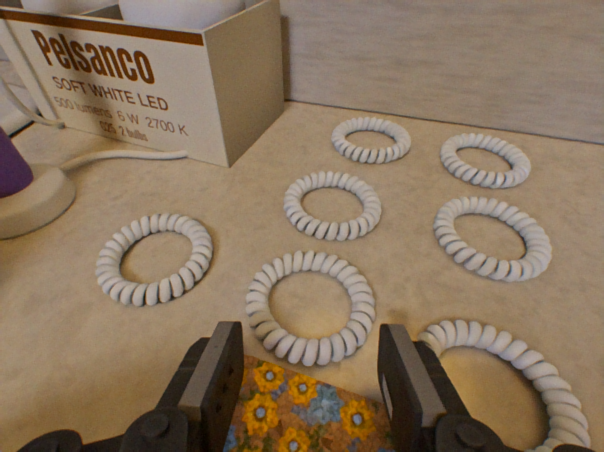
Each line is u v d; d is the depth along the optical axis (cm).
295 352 12.0
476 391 11.8
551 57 20.7
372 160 21.3
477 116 24.4
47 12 19.1
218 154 21.2
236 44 18.8
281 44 25.6
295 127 25.5
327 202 19.2
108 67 20.0
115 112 22.5
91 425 11.2
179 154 22.1
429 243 16.9
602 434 10.8
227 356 9.0
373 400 11.3
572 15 19.1
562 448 6.1
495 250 16.5
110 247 15.8
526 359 11.7
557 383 10.9
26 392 12.0
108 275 14.5
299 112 27.2
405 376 8.1
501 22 20.3
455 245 15.6
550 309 14.1
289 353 12.6
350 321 12.9
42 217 17.8
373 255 16.3
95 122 24.1
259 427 10.7
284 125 25.7
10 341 13.4
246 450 10.3
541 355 11.7
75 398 11.8
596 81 20.8
